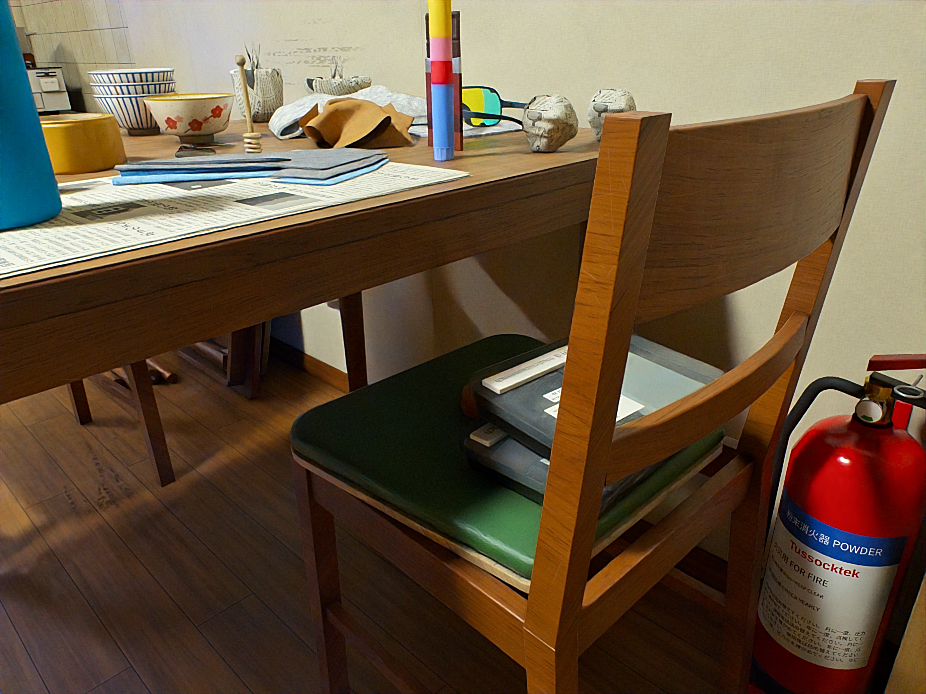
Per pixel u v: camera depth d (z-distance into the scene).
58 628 1.075
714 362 1.001
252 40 1.584
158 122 0.904
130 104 0.969
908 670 0.672
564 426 0.435
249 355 1.726
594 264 0.378
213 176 0.644
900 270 0.794
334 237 0.516
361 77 1.276
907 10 0.714
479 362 0.906
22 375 0.453
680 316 1.017
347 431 0.750
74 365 0.475
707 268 0.428
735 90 0.861
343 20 1.340
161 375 1.867
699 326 1.000
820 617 0.816
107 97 0.962
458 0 1.125
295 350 1.902
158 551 1.235
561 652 0.524
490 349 0.943
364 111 0.845
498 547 0.578
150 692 0.964
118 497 1.387
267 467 1.476
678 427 0.491
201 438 1.591
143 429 1.372
